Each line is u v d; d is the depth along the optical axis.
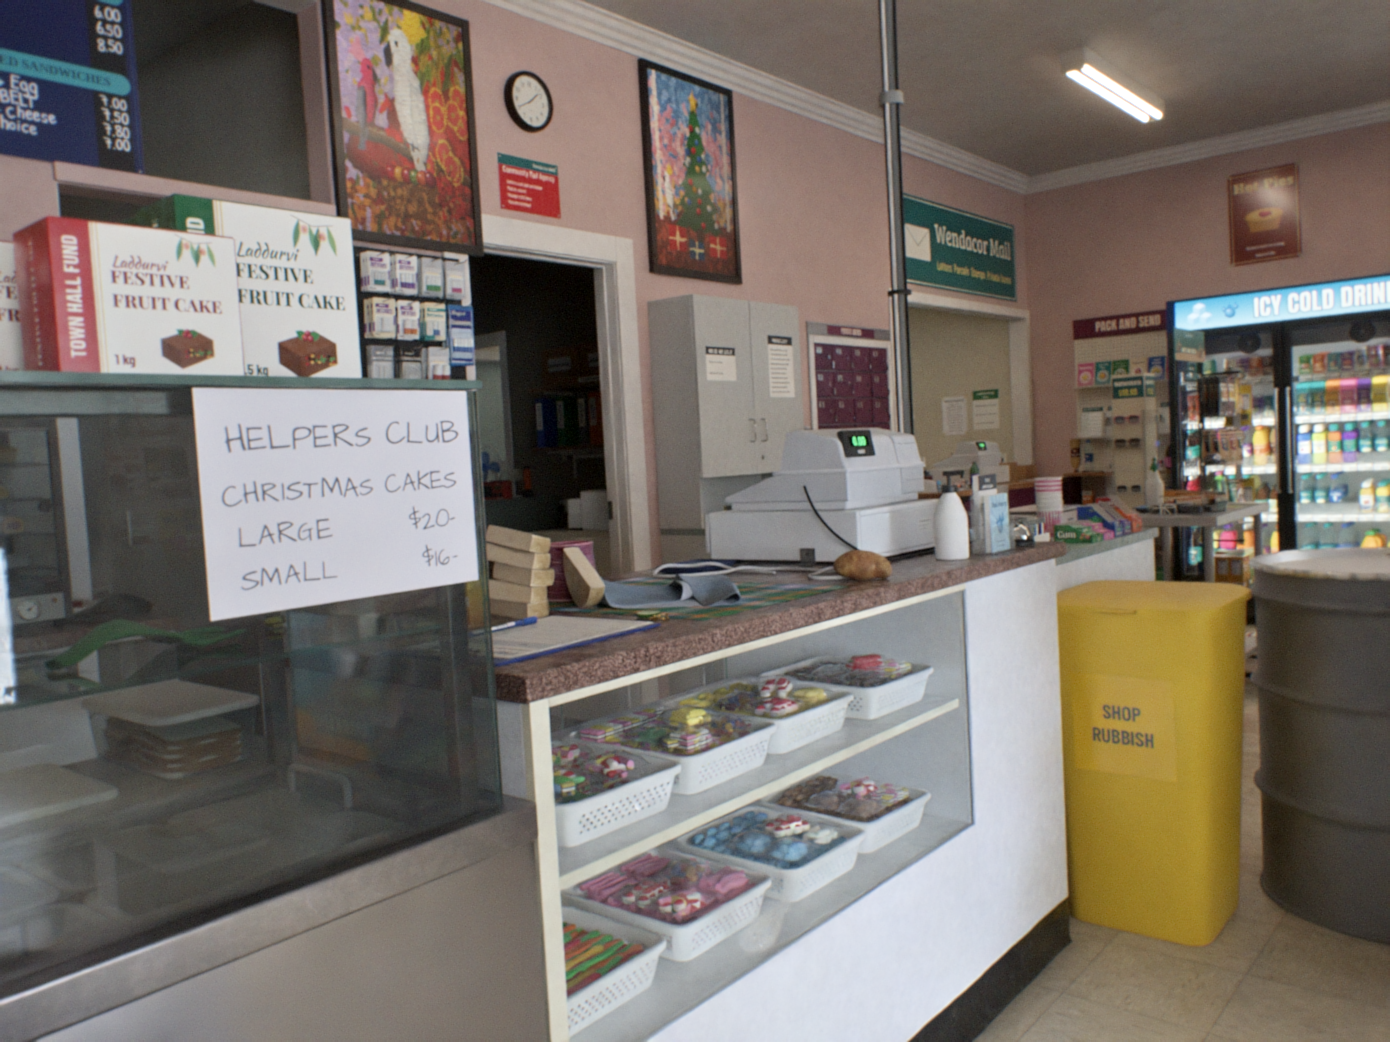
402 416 1.166
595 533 5.029
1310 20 5.136
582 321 6.706
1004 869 2.366
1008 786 2.385
